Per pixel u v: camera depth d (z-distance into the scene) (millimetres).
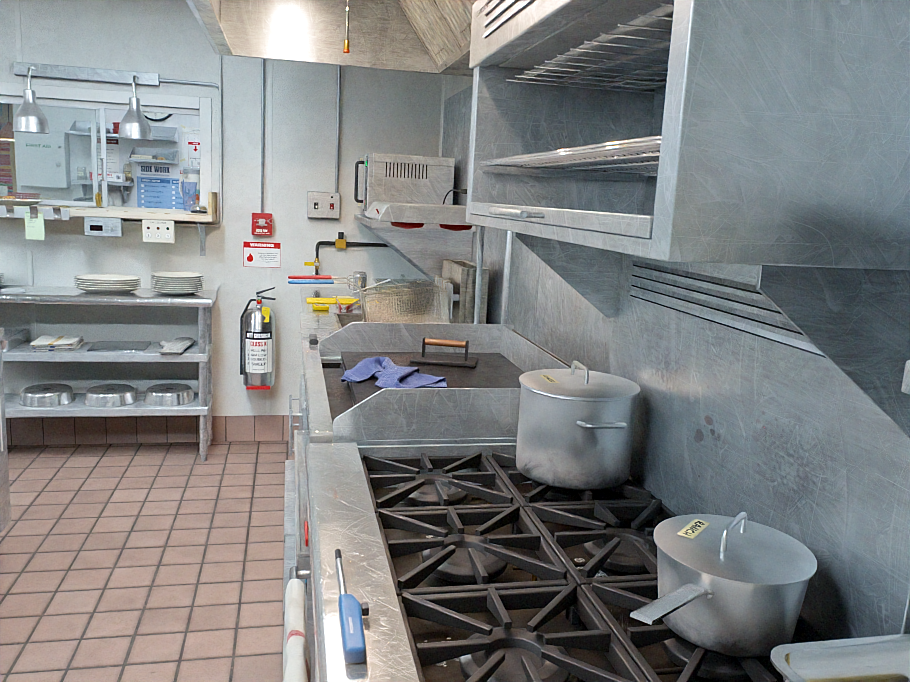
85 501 3488
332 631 957
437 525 1408
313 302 3672
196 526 3293
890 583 944
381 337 2576
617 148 902
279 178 4198
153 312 4191
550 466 1521
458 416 1751
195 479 3814
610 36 1116
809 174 782
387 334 2578
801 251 796
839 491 1032
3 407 2810
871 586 974
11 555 2959
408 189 3752
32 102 3724
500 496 1477
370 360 2245
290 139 4172
